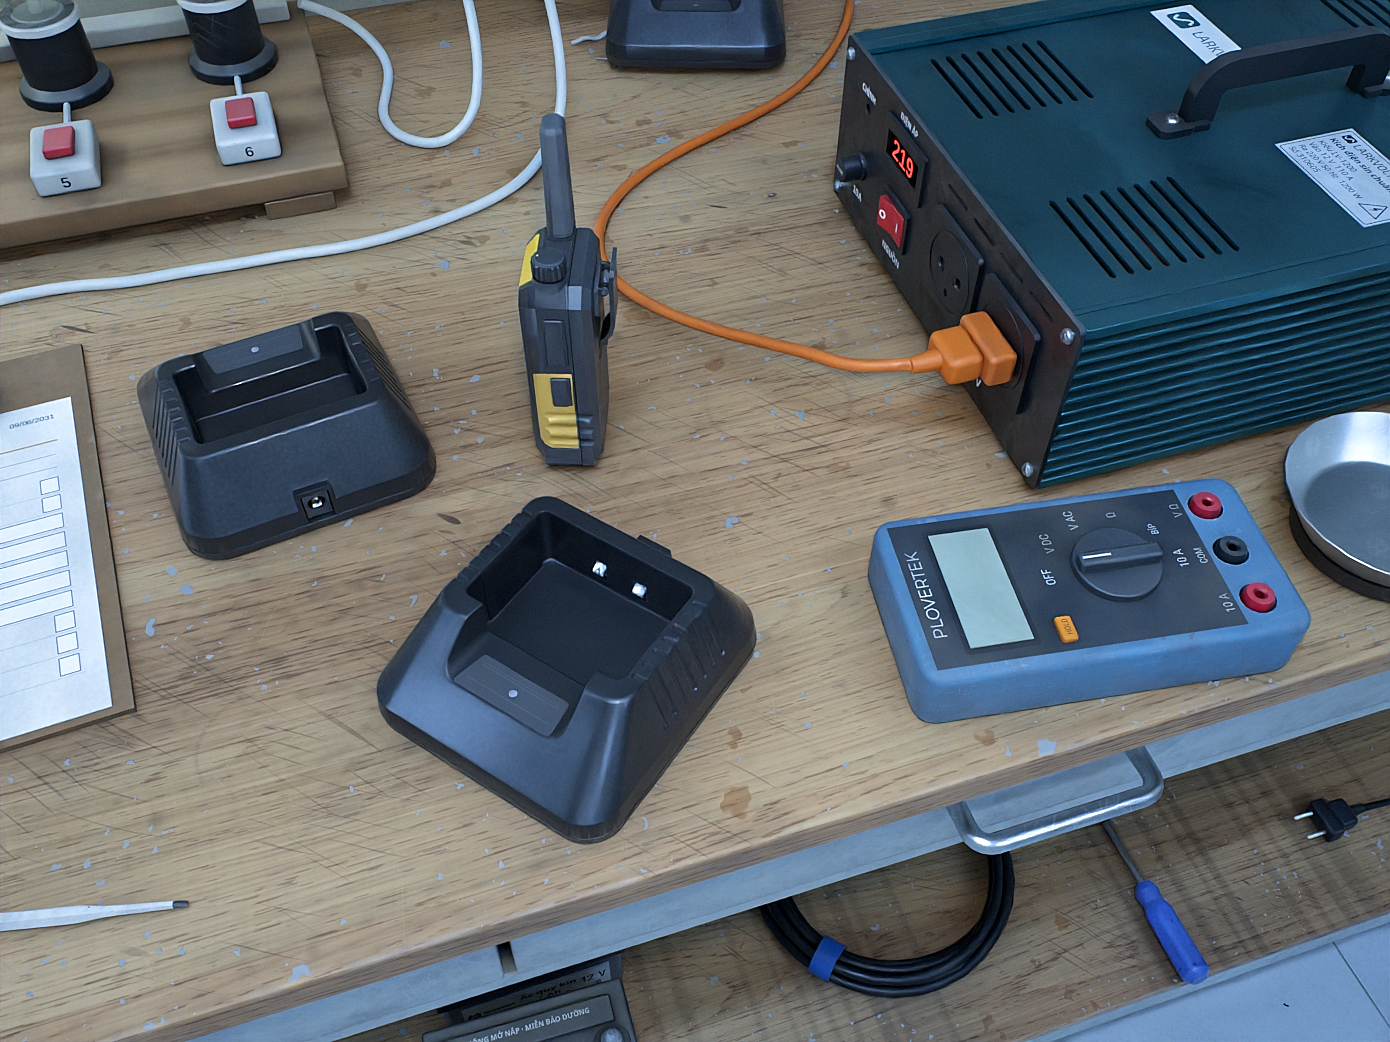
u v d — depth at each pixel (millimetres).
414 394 668
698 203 776
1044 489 628
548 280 546
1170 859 1127
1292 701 687
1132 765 682
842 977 1040
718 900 640
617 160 805
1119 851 1124
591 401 596
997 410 633
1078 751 539
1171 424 618
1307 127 648
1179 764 703
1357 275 572
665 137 821
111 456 638
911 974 1028
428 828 509
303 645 566
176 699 547
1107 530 561
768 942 1076
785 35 903
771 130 827
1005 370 594
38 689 546
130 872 497
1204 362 589
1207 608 539
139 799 517
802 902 1099
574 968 991
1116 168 624
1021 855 1129
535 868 499
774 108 841
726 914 661
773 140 820
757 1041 1024
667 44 852
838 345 695
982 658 522
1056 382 571
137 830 508
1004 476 634
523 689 515
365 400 596
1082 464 613
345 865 499
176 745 533
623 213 769
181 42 834
